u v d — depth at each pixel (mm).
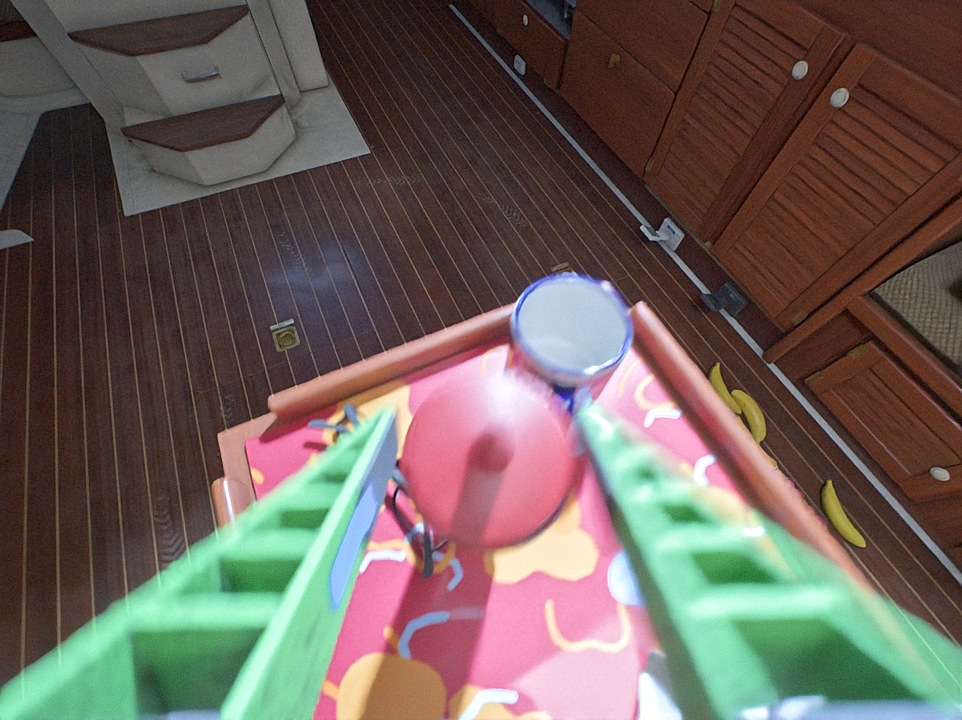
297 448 335
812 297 1059
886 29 767
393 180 1572
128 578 923
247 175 1535
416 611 286
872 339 985
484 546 122
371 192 1536
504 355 384
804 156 959
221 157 1447
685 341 1283
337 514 82
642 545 79
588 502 325
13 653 852
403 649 275
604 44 1367
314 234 1427
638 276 1399
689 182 1275
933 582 989
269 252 1381
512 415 120
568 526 316
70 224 1402
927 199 791
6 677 833
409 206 1510
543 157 1673
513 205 1535
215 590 73
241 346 1210
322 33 2053
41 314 1232
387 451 115
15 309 1236
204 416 1106
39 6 1240
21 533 956
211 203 1475
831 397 1113
